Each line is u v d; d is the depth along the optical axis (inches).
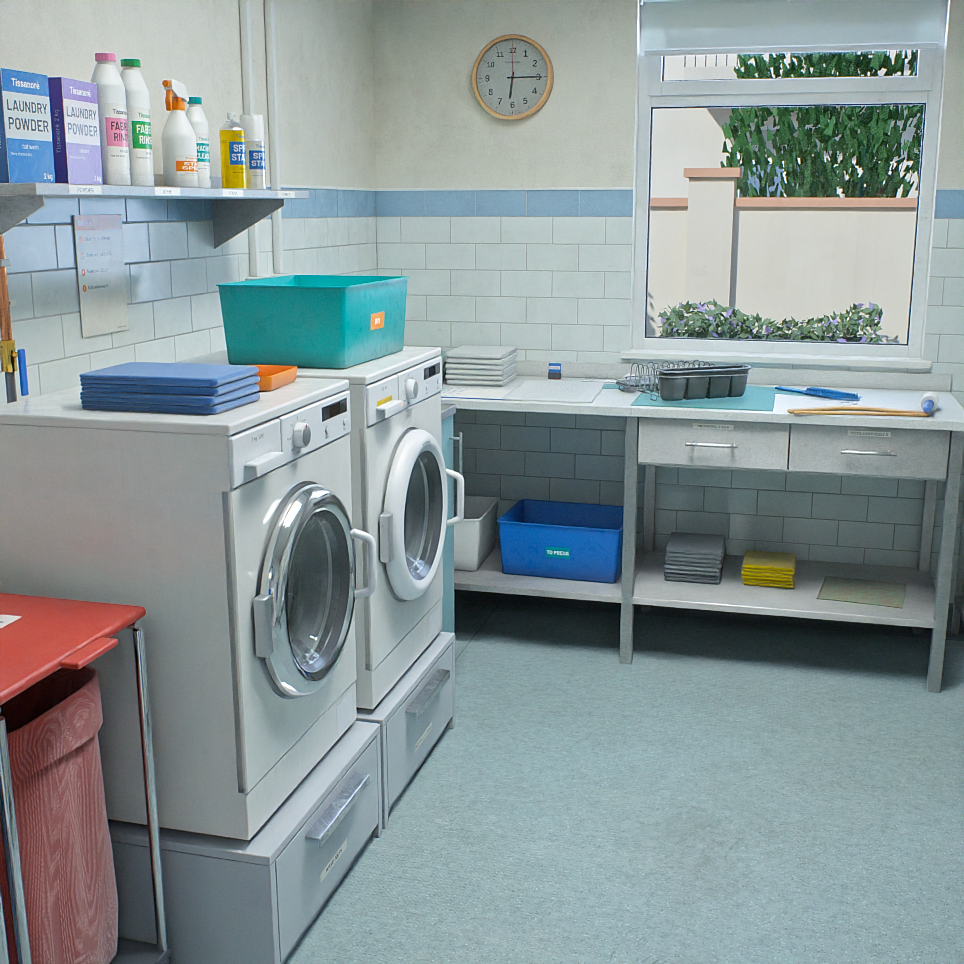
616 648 165.99
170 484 86.28
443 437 150.46
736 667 158.96
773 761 131.80
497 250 177.02
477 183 175.58
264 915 91.72
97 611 83.89
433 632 134.22
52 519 89.63
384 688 118.67
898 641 168.26
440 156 176.12
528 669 158.48
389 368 114.19
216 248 132.00
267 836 93.38
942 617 147.86
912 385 165.34
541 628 173.96
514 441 182.94
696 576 163.29
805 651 164.61
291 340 113.07
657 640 169.02
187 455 85.38
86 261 107.62
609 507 174.37
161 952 90.72
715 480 176.18
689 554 162.92
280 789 96.81
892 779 127.42
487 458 184.68
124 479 87.20
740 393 154.67
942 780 127.09
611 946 98.62
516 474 184.03
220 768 90.67
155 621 89.24
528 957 97.19
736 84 165.51
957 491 144.06
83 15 105.05
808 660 161.32
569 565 164.47
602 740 137.22
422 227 179.22
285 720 96.83
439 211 178.00
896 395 160.78
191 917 93.64
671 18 165.16
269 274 145.62
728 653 163.99
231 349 115.23
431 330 182.45
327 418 101.41
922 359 165.10
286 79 146.91
